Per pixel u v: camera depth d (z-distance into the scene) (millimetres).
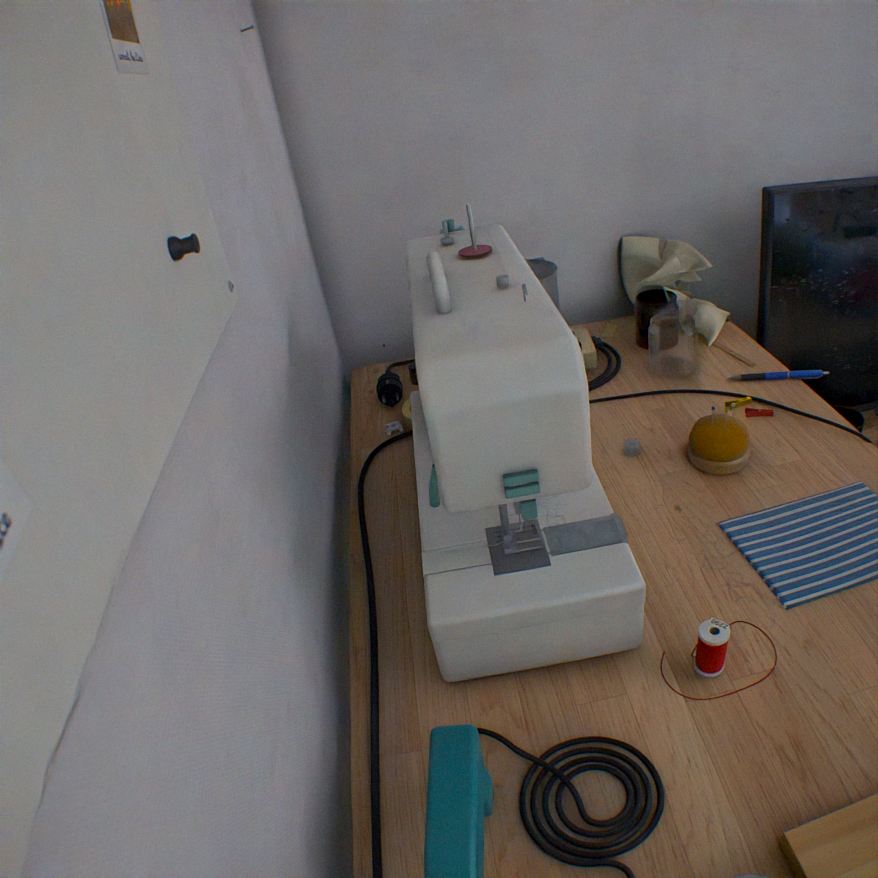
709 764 445
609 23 863
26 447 185
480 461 451
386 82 888
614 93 920
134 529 248
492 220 1013
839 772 413
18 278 192
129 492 250
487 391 427
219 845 270
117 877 188
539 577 522
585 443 450
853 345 1022
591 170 982
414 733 517
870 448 701
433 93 903
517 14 850
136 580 260
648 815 424
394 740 515
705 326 969
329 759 498
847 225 907
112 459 240
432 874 327
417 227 1009
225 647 342
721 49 889
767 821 399
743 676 501
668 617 568
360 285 1050
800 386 833
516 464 455
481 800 376
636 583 498
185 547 319
